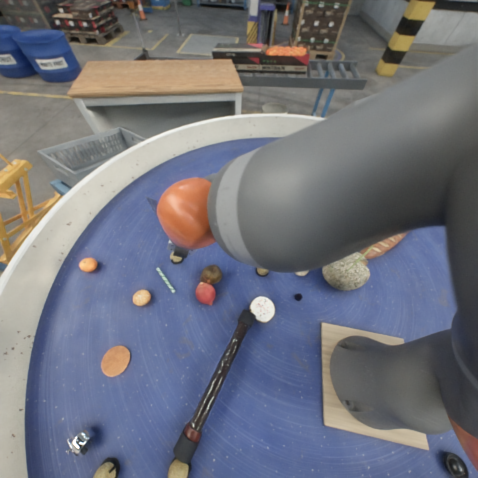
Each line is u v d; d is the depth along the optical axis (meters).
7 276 0.600
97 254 0.780
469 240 0.074
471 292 0.072
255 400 0.554
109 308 0.673
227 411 0.539
